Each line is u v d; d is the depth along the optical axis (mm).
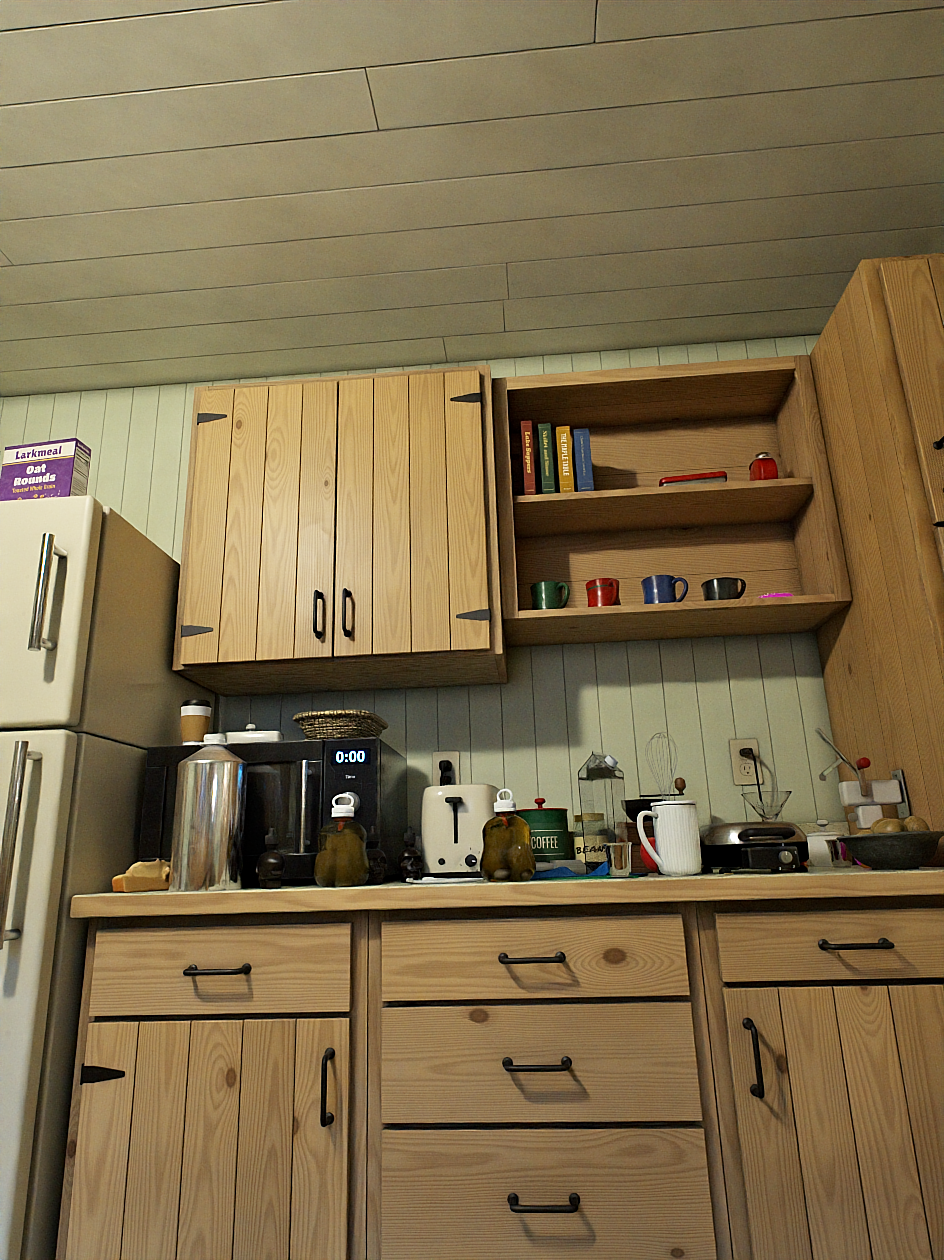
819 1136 1222
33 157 1653
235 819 1457
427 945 1347
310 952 1360
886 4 1405
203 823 1422
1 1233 1208
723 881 1312
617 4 1391
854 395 1746
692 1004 1306
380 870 1471
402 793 1879
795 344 2299
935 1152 1203
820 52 1486
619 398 2127
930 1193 1189
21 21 1388
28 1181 1265
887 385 1591
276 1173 1270
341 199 1781
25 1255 1253
